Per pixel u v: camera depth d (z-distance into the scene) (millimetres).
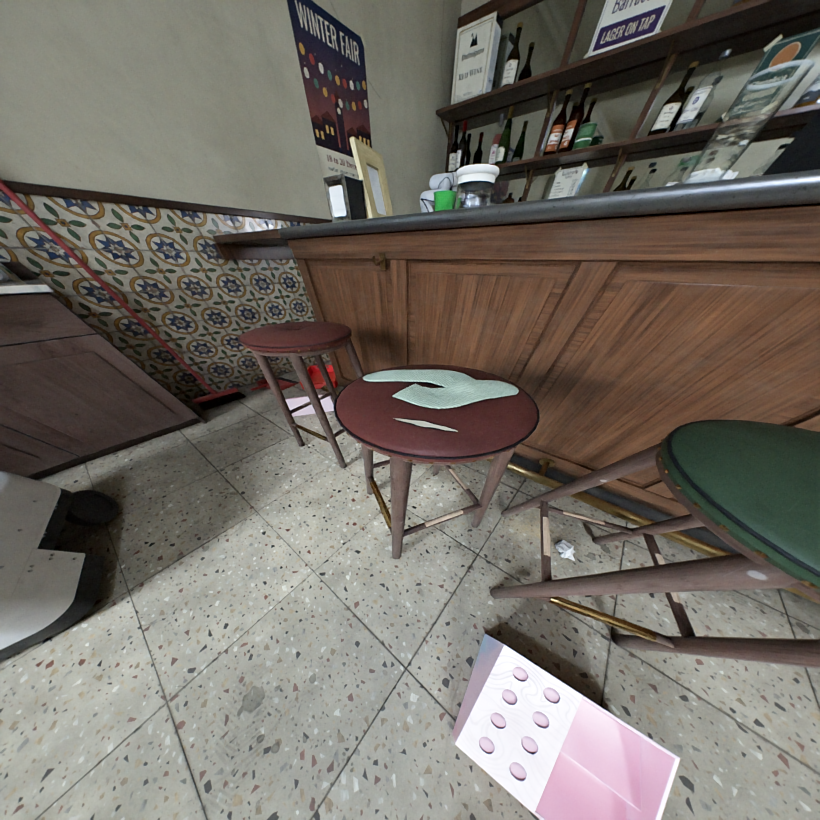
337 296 1012
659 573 279
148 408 1133
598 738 435
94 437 1050
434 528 853
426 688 535
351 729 488
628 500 883
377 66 1325
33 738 477
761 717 503
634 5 1171
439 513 903
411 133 1651
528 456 995
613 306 518
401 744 473
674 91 1256
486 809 418
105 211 970
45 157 829
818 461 246
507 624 629
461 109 1638
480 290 656
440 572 733
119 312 1149
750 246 368
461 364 875
